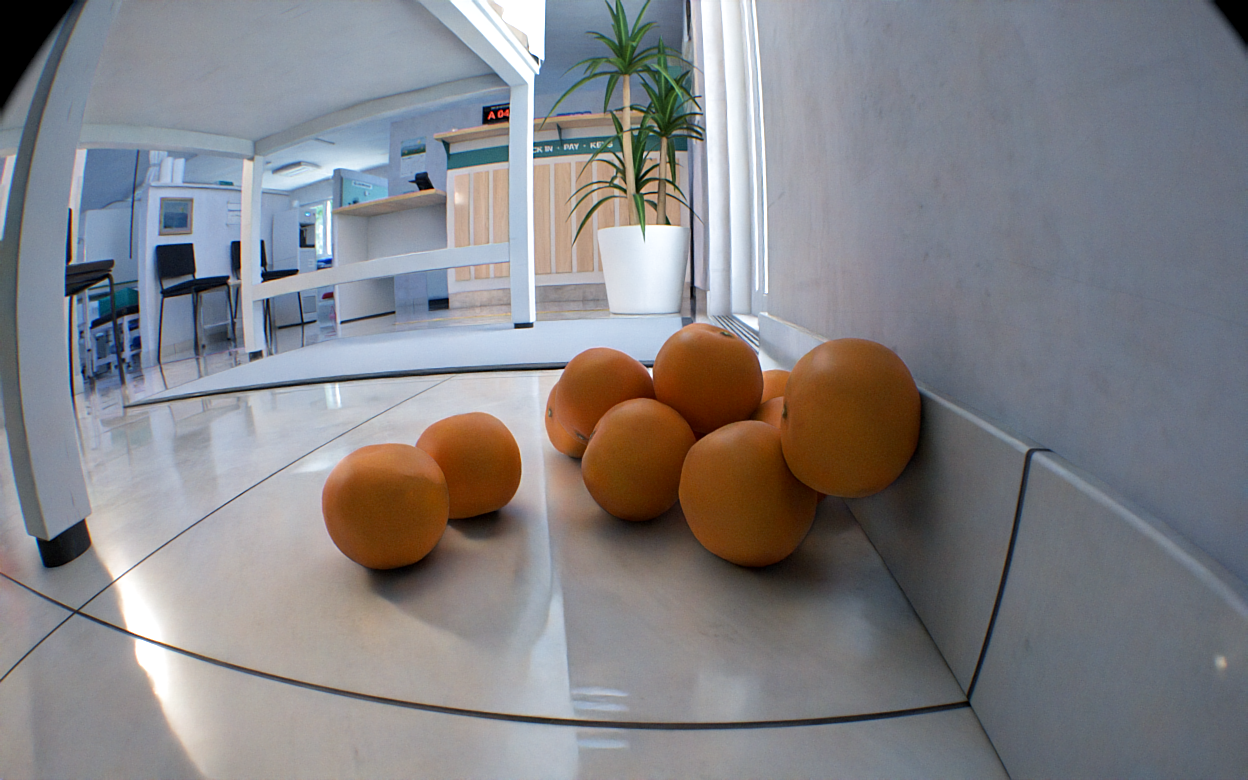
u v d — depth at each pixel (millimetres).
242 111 991
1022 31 97
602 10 3615
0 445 665
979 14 114
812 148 367
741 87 1479
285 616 202
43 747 88
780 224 523
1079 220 101
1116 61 65
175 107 774
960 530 167
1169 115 55
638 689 173
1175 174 61
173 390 934
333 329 2528
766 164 573
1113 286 93
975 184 153
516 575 243
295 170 6916
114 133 673
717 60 1495
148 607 192
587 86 5660
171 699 140
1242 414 55
